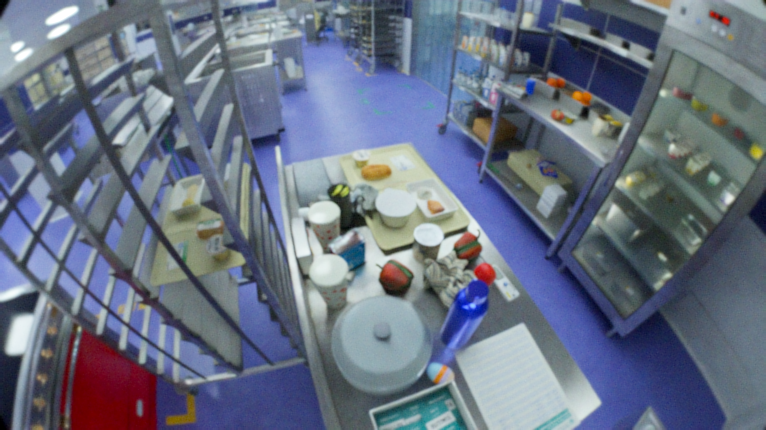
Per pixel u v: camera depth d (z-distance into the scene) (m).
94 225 0.477
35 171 0.471
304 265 0.746
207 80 2.246
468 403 0.545
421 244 0.766
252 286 1.759
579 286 1.762
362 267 0.811
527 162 2.314
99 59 2.683
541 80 2.008
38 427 0.333
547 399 0.533
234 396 1.250
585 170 2.105
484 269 0.727
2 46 0.860
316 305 0.721
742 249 0.906
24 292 0.594
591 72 1.762
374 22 4.227
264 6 8.628
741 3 0.496
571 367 0.582
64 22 3.356
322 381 0.496
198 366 1.340
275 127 2.853
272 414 1.207
